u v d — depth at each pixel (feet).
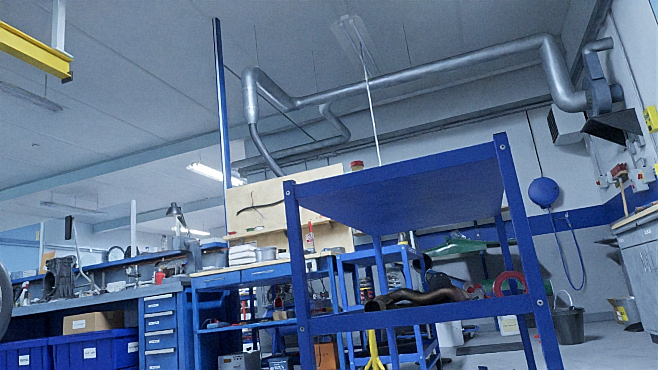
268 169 23.369
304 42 16.868
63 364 11.368
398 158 21.054
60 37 11.034
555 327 12.450
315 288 21.156
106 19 14.293
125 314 13.620
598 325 15.800
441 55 19.031
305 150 21.933
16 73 16.525
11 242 33.013
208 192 35.092
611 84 14.074
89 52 15.854
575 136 17.265
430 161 3.455
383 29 16.674
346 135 20.606
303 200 3.878
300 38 16.587
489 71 19.203
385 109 21.789
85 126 21.427
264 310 21.824
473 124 20.167
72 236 38.276
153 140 24.014
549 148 18.860
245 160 22.897
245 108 13.624
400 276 19.907
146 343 10.764
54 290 12.856
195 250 12.034
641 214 9.532
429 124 20.545
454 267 19.198
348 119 22.366
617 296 16.963
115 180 29.604
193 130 23.390
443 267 19.354
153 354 10.634
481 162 3.386
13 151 23.197
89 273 14.197
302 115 22.179
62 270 13.139
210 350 11.562
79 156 24.910
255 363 10.788
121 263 13.501
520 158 19.178
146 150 25.161
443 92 20.955
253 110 13.597
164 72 17.696
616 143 13.754
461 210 5.363
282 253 9.959
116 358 10.934
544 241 18.205
